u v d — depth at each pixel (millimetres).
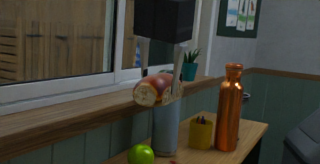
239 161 996
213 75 1702
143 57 645
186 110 1423
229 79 1025
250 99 2595
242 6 1980
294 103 2443
